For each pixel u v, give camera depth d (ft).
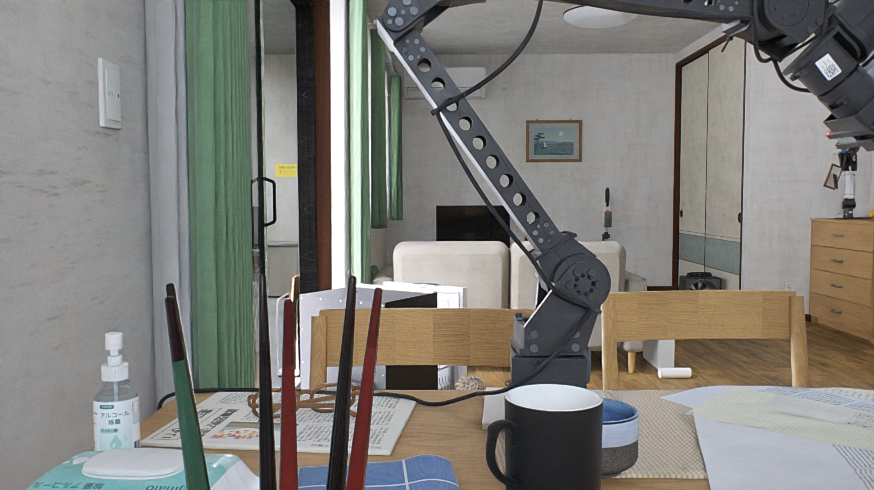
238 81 4.796
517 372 2.713
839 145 2.988
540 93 23.725
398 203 21.991
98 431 2.208
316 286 12.482
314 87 12.281
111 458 1.917
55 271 3.678
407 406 2.909
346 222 12.401
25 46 3.421
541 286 2.893
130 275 4.552
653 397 3.060
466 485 2.156
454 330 3.894
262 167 8.935
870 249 15.454
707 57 21.206
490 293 12.596
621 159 23.829
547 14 18.561
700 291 4.598
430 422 2.764
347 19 12.390
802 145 17.963
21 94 3.388
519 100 23.747
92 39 4.071
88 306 4.016
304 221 12.414
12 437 3.309
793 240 18.112
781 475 2.194
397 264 12.541
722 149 19.856
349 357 0.913
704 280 20.003
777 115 17.924
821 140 17.950
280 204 24.061
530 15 18.657
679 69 23.554
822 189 18.025
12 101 3.317
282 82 23.810
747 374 12.836
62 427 3.741
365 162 12.405
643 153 23.808
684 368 12.579
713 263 20.549
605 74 23.663
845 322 16.430
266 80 23.811
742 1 2.751
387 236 24.077
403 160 23.913
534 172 23.888
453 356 3.903
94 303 4.085
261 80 8.873
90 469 1.851
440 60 23.696
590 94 23.708
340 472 0.905
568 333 2.706
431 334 3.905
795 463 2.289
